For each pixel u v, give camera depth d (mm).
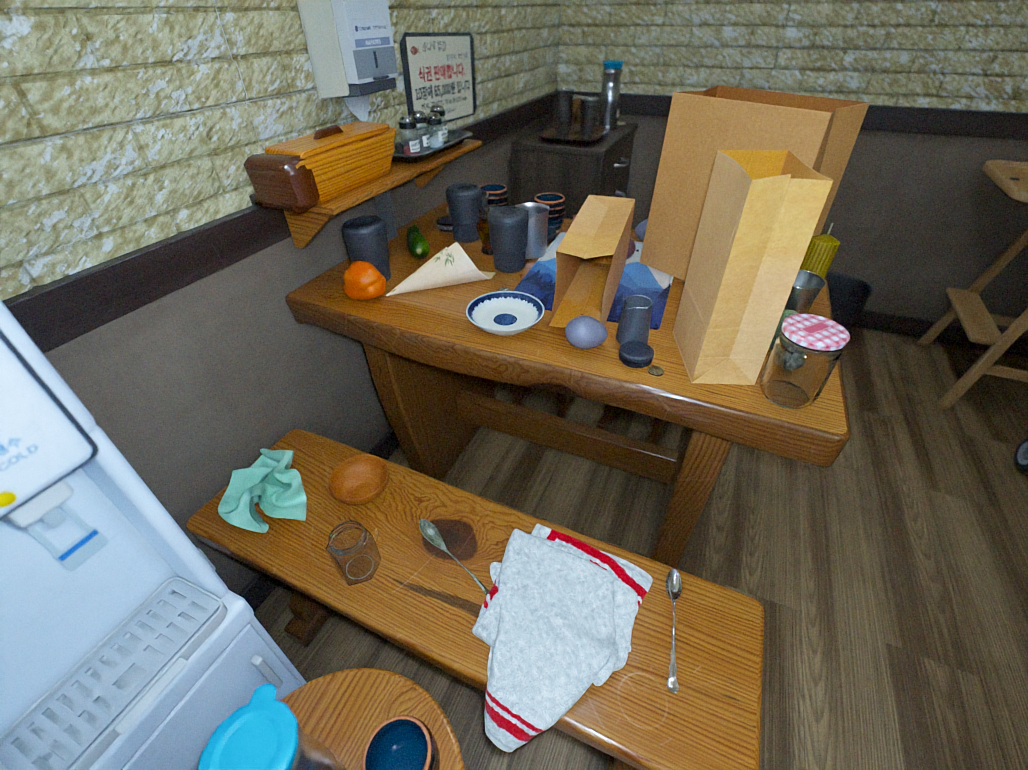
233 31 820
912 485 1505
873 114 1774
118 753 523
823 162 833
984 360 1651
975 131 1690
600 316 923
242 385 1017
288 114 957
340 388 1314
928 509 1433
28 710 521
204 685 617
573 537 897
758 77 1864
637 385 765
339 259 1188
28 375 370
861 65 1725
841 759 962
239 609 637
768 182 567
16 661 501
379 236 985
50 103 630
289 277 1060
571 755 972
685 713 672
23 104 612
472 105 1564
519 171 1894
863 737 990
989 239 1864
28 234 643
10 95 595
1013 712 1023
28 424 376
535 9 1806
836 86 1785
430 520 930
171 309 841
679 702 683
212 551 1054
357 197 906
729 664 722
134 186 743
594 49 2032
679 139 919
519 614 746
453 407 1476
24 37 593
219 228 864
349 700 672
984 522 1396
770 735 995
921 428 1705
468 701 1049
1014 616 1182
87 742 499
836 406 719
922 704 1036
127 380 803
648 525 1399
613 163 1905
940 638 1143
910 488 1496
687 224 981
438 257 1000
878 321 2189
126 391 806
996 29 1547
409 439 1306
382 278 972
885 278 2087
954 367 1987
